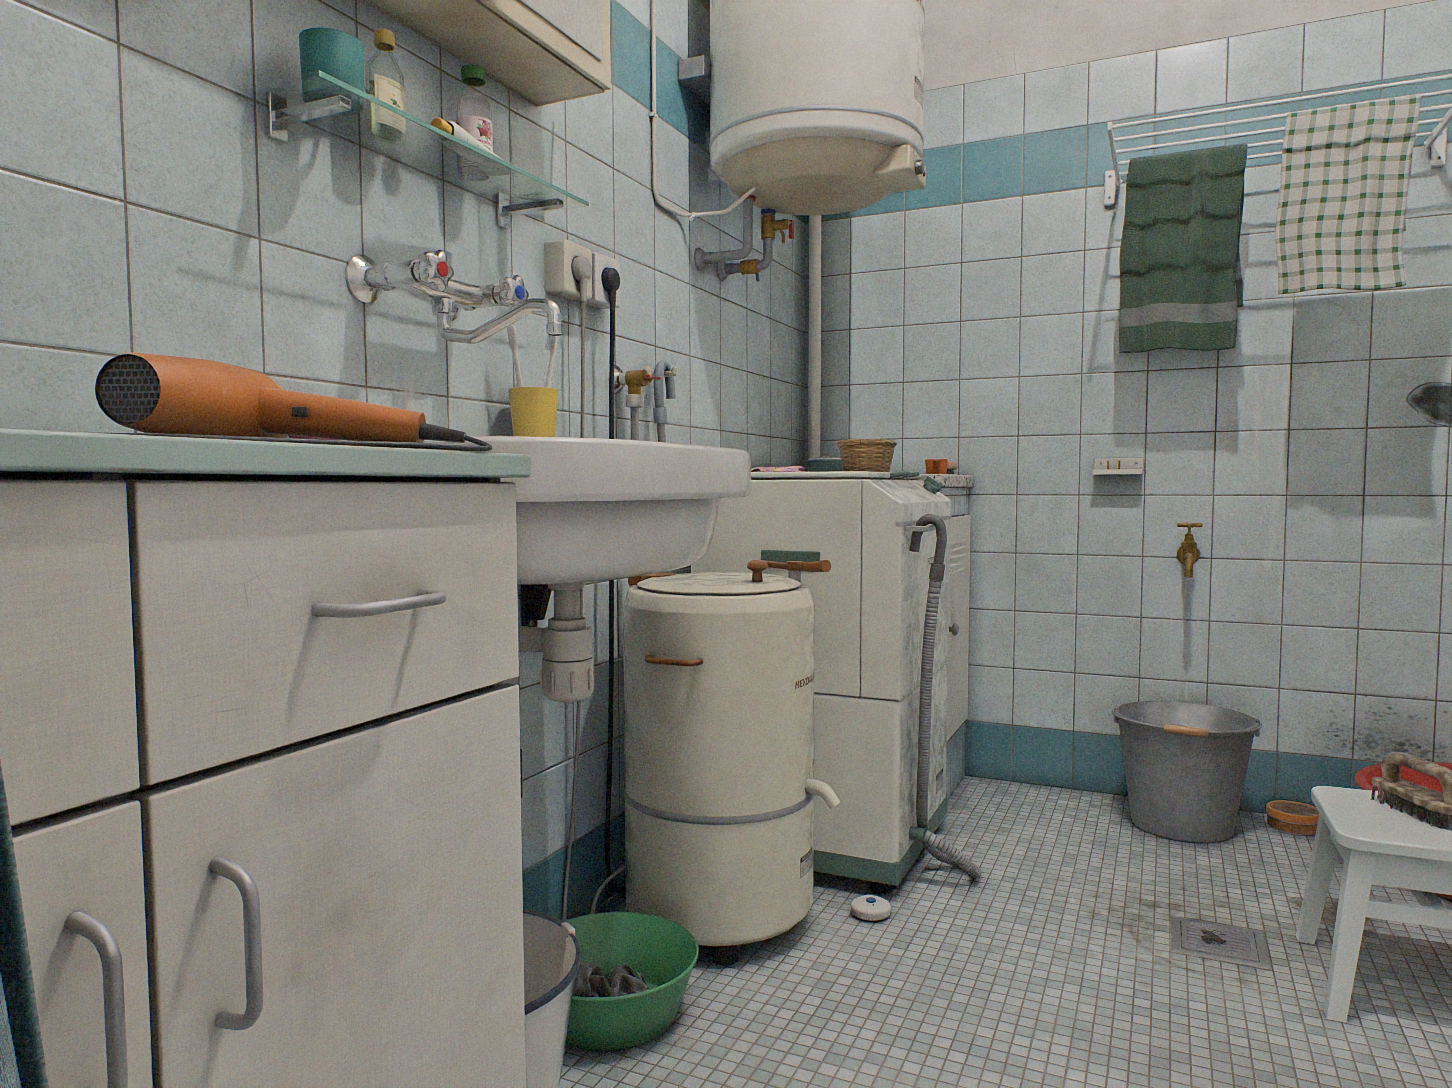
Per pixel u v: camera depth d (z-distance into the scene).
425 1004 0.728
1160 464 2.275
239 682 0.573
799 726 1.546
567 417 1.605
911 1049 1.295
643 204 1.815
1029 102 2.349
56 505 0.476
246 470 0.561
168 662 0.532
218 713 0.561
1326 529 2.140
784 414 2.508
